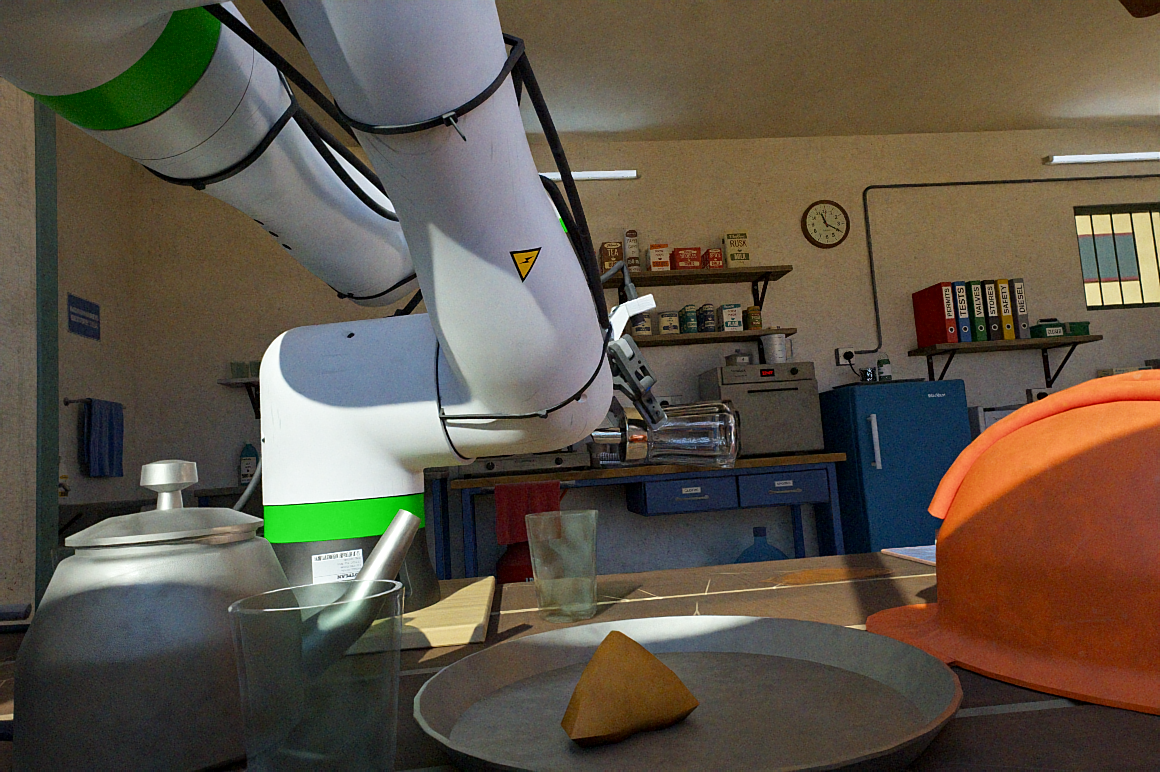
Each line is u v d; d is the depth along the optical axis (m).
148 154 0.483
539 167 4.036
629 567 3.862
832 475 3.428
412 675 0.490
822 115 3.960
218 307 3.782
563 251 0.527
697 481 3.355
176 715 0.336
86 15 0.373
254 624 0.365
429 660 0.523
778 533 3.964
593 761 0.320
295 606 0.403
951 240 4.245
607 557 3.856
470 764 0.294
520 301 0.510
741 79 3.512
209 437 3.712
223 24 0.460
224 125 0.485
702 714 0.367
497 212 0.463
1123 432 0.394
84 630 0.337
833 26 3.131
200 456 3.699
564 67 3.291
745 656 0.464
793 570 0.793
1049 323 3.980
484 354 0.540
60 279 3.125
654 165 4.107
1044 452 0.418
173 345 3.740
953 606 0.455
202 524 0.371
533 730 0.361
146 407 3.696
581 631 0.488
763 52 3.290
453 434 0.622
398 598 0.634
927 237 4.232
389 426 0.617
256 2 2.719
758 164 4.171
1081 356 4.253
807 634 0.457
